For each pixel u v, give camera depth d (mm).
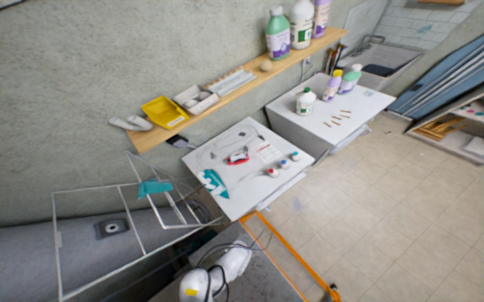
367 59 1640
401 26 1301
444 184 1480
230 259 783
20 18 368
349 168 1717
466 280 1136
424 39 1271
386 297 1160
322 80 1223
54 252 638
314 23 799
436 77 1353
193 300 519
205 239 1570
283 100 1180
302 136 1165
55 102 520
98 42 473
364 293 1191
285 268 1353
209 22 608
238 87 751
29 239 614
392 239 1332
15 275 537
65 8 394
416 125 1682
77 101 553
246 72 807
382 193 1530
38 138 568
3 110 465
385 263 1260
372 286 1203
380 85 1349
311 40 870
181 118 667
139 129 667
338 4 940
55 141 608
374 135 1875
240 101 1097
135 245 943
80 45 456
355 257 1311
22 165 604
